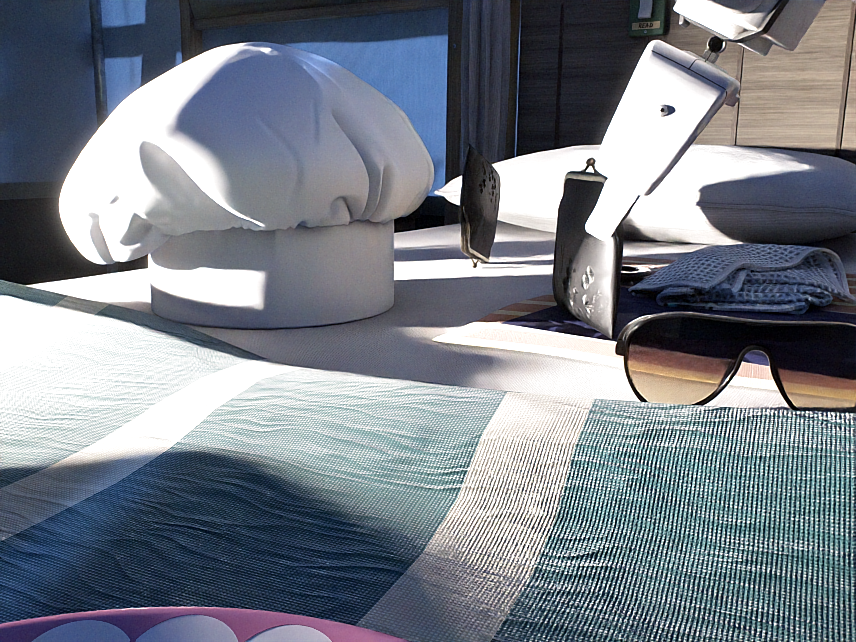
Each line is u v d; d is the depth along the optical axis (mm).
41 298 510
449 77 1761
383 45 1893
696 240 1100
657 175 438
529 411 303
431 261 923
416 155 599
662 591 226
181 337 454
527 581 234
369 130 563
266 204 526
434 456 293
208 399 361
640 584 229
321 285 582
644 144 436
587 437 282
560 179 1153
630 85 435
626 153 440
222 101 525
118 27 2372
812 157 1128
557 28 1567
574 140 1586
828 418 263
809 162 1050
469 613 218
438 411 315
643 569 235
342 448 307
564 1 1551
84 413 367
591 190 563
